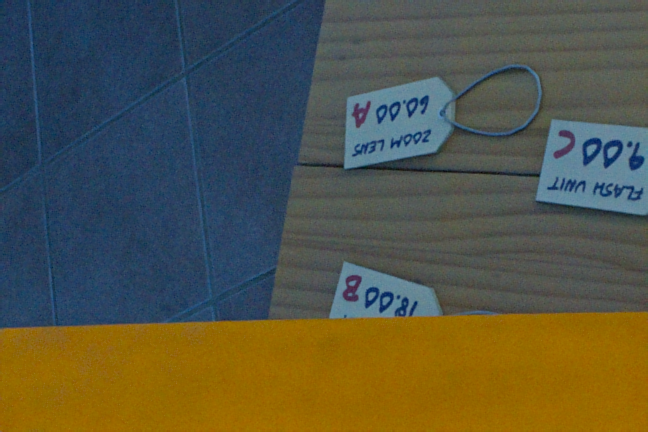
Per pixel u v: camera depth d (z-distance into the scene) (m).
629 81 0.611
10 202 2.297
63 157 2.220
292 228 0.729
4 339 0.095
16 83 2.326
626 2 0.616
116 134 2.143
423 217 0.675
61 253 2.195
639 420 0.073
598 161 0.615
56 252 2.203
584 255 0.616
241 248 1.944
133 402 0.078
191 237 2.010
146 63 2.118
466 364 0.084
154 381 0.082
